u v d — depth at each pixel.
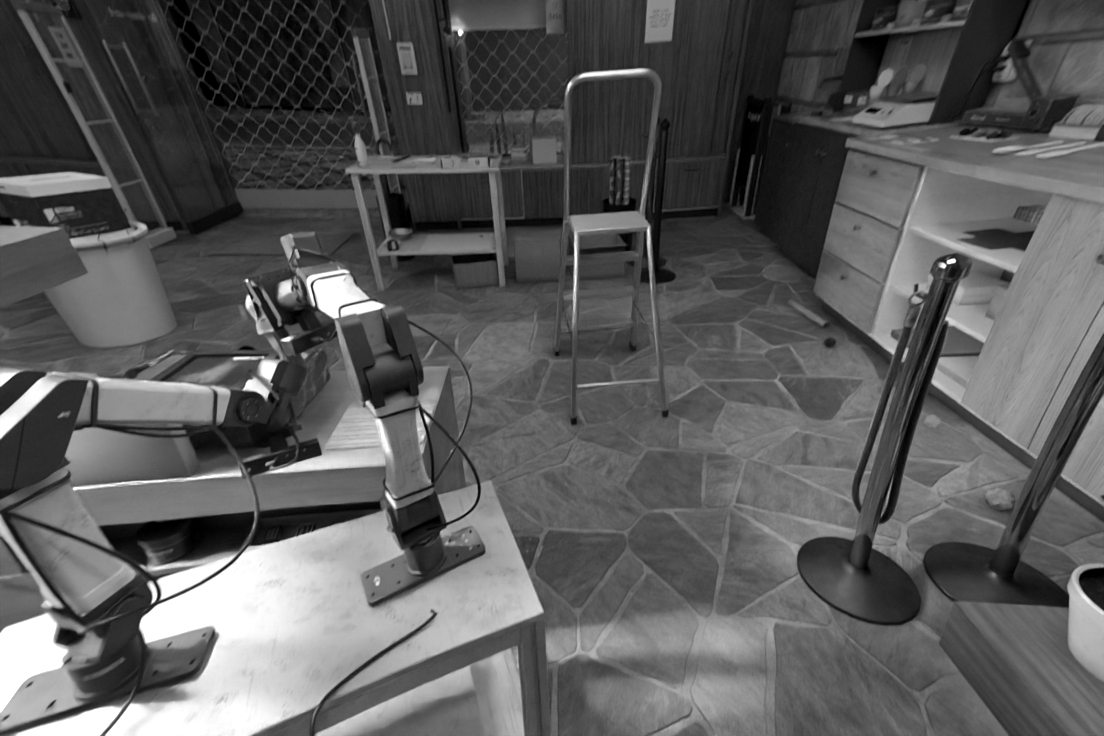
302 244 0.986
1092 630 1.279
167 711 0.827
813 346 2.942
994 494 1.918
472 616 0.903
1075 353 1.840
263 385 0.963
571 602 1.617
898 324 2.764
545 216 5.252
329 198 6.021
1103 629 1.256
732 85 4.849
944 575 1.677
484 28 5.157
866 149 2.780
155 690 0.854
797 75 4.955
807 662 1.471
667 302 3.551
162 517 1.277
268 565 1.022
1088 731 1.233
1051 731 1.260
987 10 2.832
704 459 2.157
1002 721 1.372
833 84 4.387
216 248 4.833
